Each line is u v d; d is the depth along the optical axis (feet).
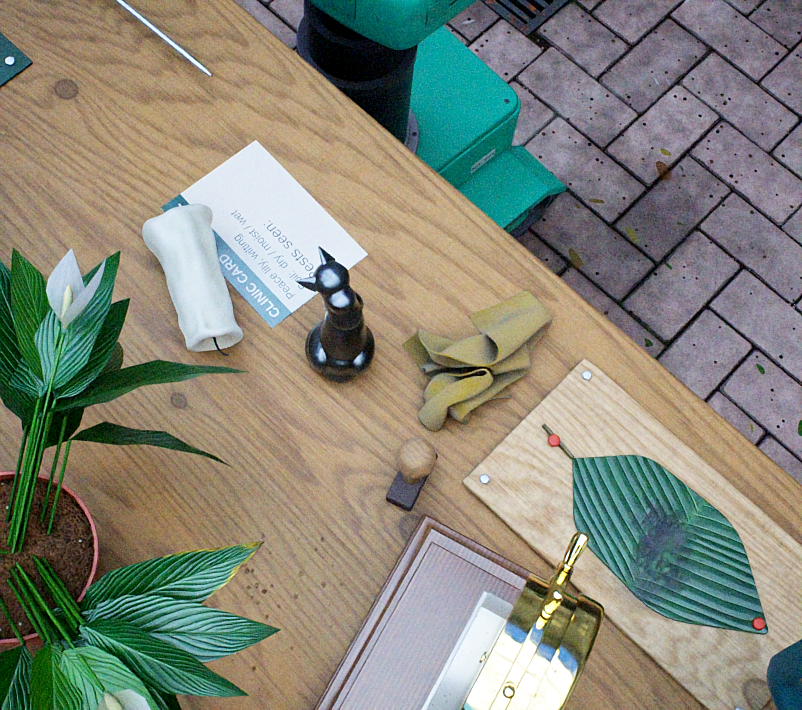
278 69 3.787
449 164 6.346
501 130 6.502
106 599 2.598
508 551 3.244
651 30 7.711
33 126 3.662
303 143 3.689
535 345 3.477
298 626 3.138
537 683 2.440
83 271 3.487
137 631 2.495
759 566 3.238
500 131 6.502
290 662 3.102
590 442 3.346
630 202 7.201
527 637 2.418
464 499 3.292
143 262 3.509
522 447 3.329
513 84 7.474
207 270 3.345
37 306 2.831
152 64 3.769
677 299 6.971
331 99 3.755
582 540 2.552
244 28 3.839
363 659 3.029
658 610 3.171
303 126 3.712
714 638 3.158
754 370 6.827
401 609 3.037
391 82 5.565
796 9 7.822
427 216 3.617
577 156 7.298
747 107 7.508
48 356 2.765
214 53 3.797
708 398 6.758
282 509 3.254
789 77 7.609
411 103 6.429
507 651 2.458
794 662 2.651
